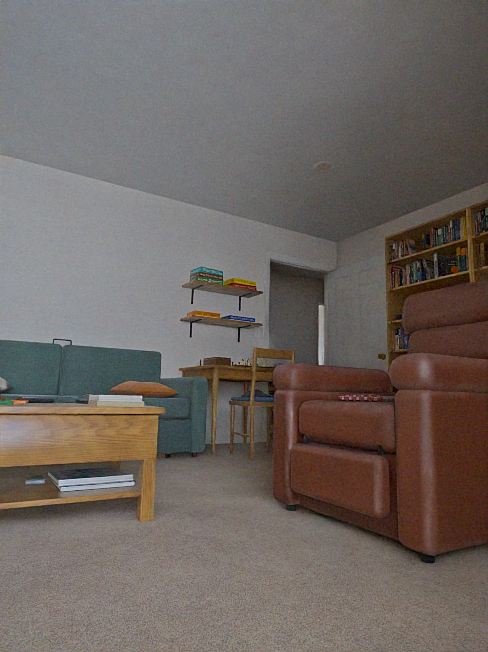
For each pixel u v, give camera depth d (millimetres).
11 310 3694
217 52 2604
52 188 3985
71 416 1609
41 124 3355
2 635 887
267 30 2438
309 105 3055
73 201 4066
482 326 1961
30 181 3896
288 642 889
